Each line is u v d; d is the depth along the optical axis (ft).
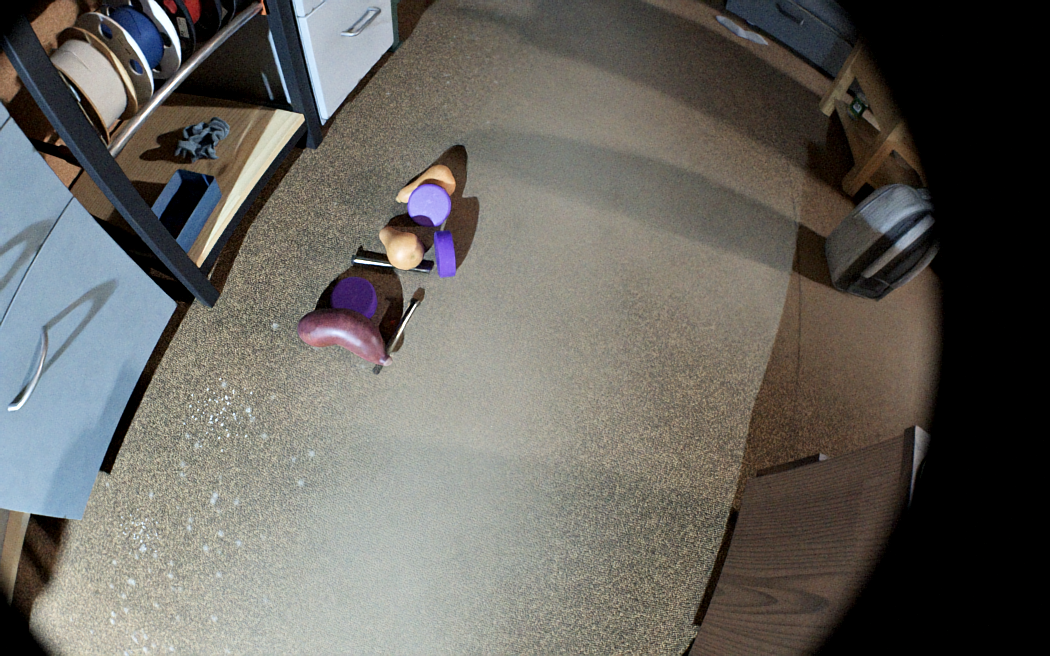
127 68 1.574
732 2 4.356
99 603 1.958
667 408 2.521
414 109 3.475
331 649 1.992
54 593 1.921
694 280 2.864
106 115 1.504
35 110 2.201
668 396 2.550
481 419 2.524
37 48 0.921
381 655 1.987
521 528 2.279
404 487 2.377
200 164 2.806
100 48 1.300
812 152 3.520
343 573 2.182
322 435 2.489
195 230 2.510
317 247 2.964
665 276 2.874
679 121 3.512
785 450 2.359
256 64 2.832
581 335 2.714
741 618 1.441
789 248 2.994
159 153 2.883
